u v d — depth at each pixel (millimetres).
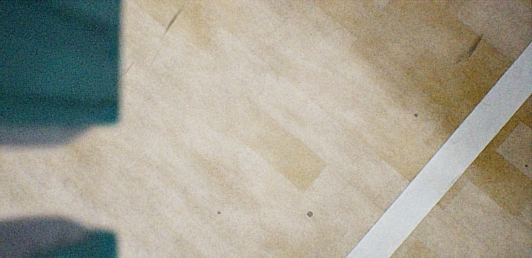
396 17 1032
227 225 1066
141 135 1083
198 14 1071
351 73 1041
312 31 1048
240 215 1063
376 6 1036
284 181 1055
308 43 1049
